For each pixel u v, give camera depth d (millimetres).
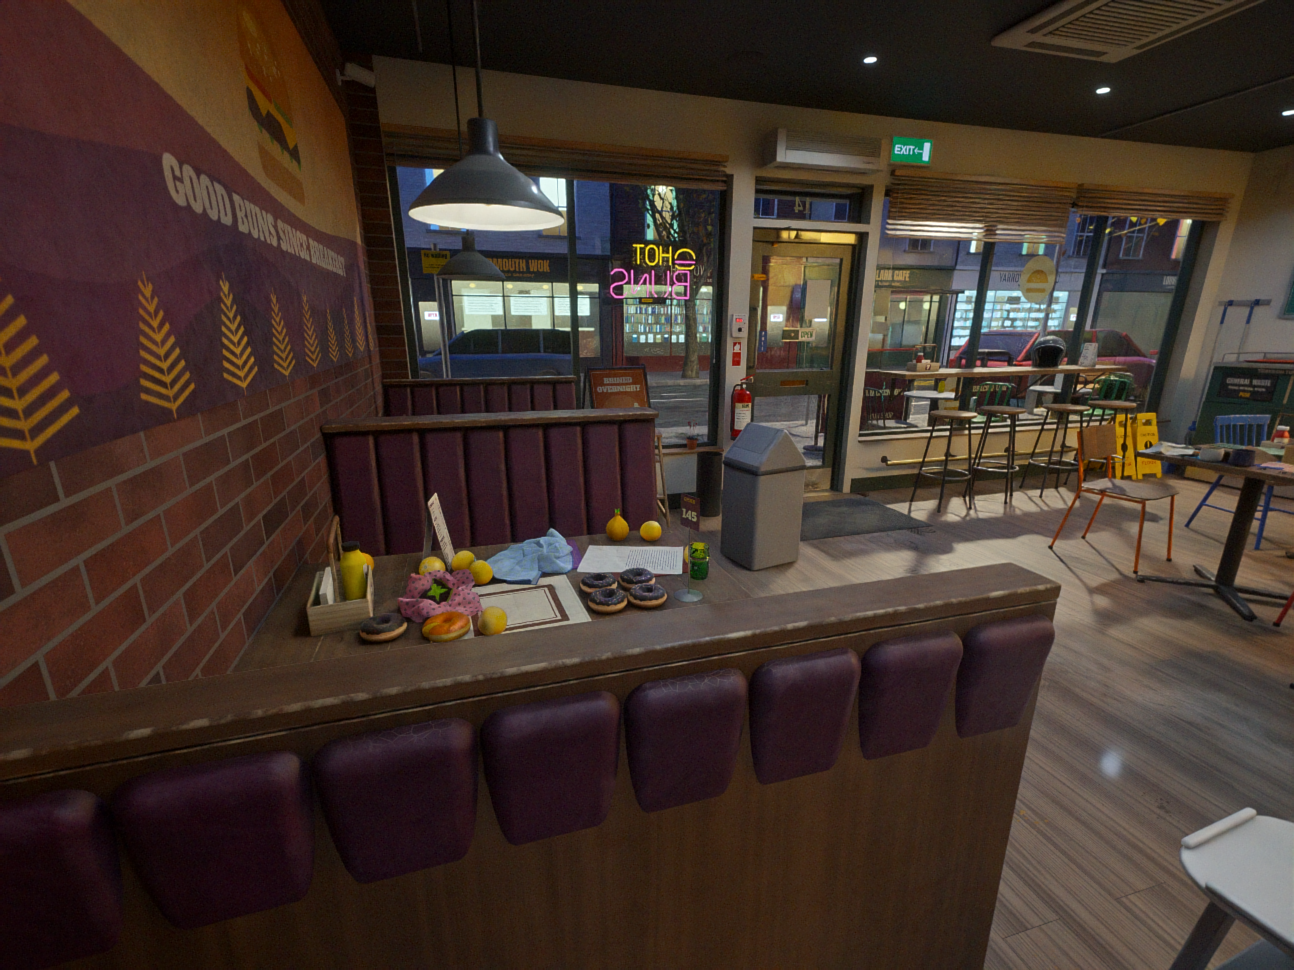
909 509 4764
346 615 1345
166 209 1107
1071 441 5858
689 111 4020
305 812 575
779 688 689
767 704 697
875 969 924
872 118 4404
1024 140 4820
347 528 2178
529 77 3697
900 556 3794
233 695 569
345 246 2935
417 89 3547
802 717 720
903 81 3804
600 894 722
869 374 7006
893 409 7222
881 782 817
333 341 2450
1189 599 3218
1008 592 792
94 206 885
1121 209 5241
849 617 723
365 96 3484
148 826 521
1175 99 4189
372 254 3701
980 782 879
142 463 948
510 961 708
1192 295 5895
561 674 626
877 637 744
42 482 728
